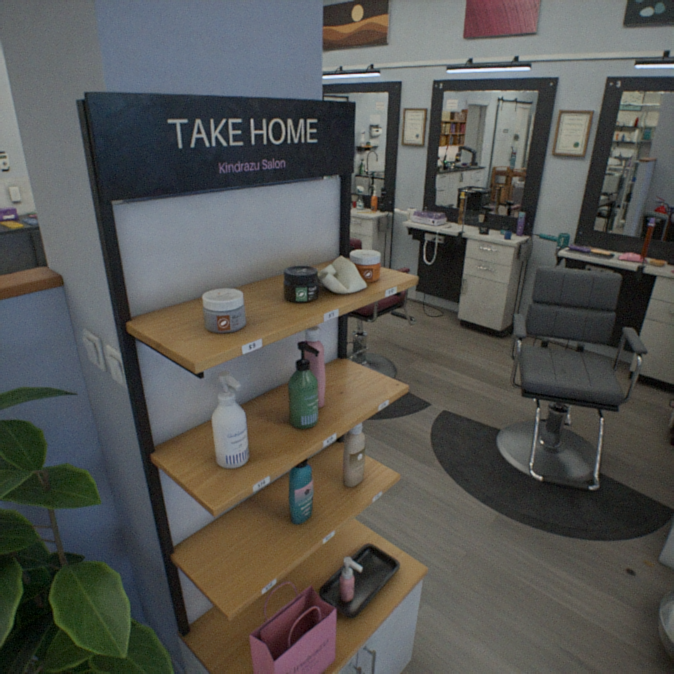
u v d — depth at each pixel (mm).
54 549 1363
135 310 874
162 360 948
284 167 996
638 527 2246
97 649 898
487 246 3993
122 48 748
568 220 3825
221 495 868
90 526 1432
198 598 1235
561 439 2825
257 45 923
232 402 894
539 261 4086
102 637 915
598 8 3241
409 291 5104
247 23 893
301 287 926
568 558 2098
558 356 2647
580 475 2569
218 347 762
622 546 2155
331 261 1217
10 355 1131
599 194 3589
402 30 4273
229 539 1137
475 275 4150
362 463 1295
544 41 3538
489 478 2564
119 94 717
